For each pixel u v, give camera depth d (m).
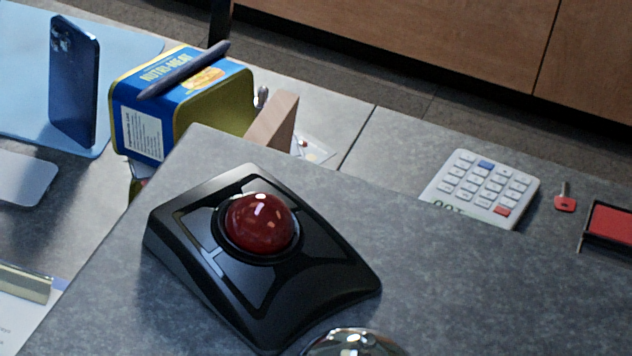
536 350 0.892
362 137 1.582
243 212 0.900
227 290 0.887
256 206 0.899
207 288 0.895
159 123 1.311
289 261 0.905
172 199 0.935
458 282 0.935
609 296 0.934
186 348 0.873
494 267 0.949
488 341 0.895
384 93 2.896
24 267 1.381
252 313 0.880
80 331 0.878
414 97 2.892
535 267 0.951
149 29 3.018
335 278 0.907
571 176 1.553
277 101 1.126
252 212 0.897
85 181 1.492
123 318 0.889
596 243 1.458
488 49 2.763
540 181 1.543
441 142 1.585
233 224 0.902
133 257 0.933
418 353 0.883
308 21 2.912
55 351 0.864
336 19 2.878
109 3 3.085
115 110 1.348
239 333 0.882
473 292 0.929
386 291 0.924
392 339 0.835
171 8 3.086
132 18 3.046
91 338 0.874
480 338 0.897
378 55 2.958
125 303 0.899
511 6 2.687
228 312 0.884
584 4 2.618
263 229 0.894
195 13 3.077
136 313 0.893
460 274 0.941
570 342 0.899
